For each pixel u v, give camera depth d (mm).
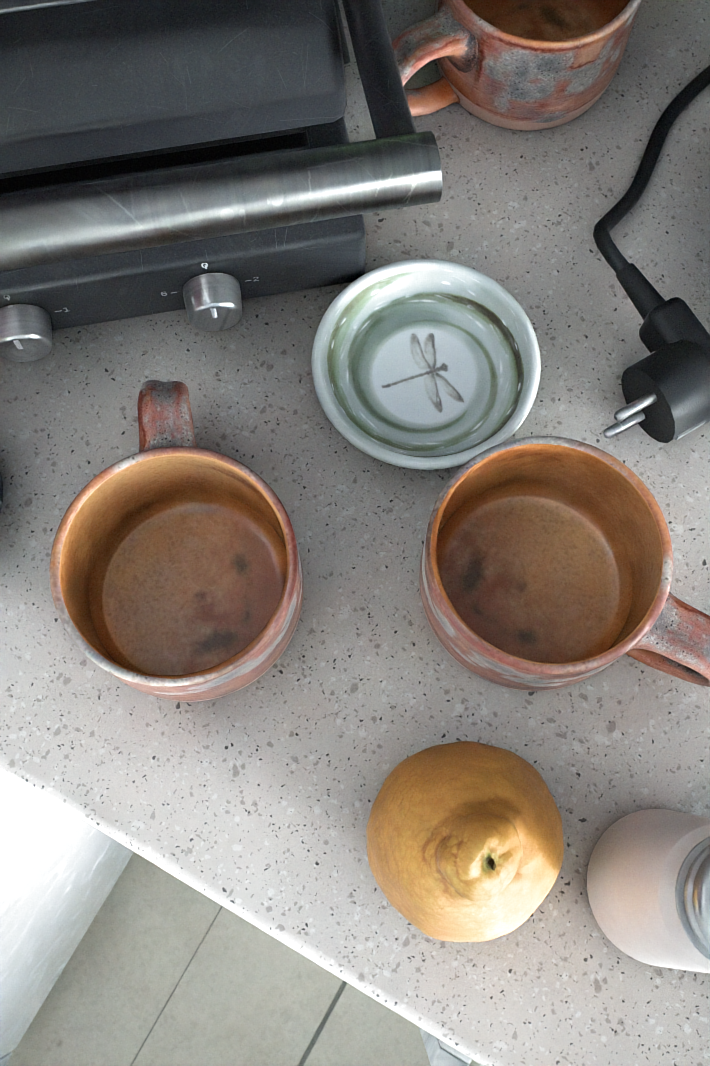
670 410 423
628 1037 389
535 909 366
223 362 463
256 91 380
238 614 426
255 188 334
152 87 375
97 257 419
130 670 367
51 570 377
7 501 445
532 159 492
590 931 399
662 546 380
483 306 454
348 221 424
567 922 400
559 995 393
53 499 446
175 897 1253
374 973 395
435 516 382
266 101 382
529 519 437
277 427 455
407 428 445
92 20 372
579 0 508
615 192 488
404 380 452
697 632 379
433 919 351
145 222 335
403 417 447
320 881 404
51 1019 1216
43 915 936
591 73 463
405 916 367
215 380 461
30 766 415
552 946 398
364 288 450
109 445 452
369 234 481
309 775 415
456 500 411
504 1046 388
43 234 332
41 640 429
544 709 422
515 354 448
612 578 430
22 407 457
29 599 434
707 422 456
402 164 337
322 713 421
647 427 449
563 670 367
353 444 430
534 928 399
